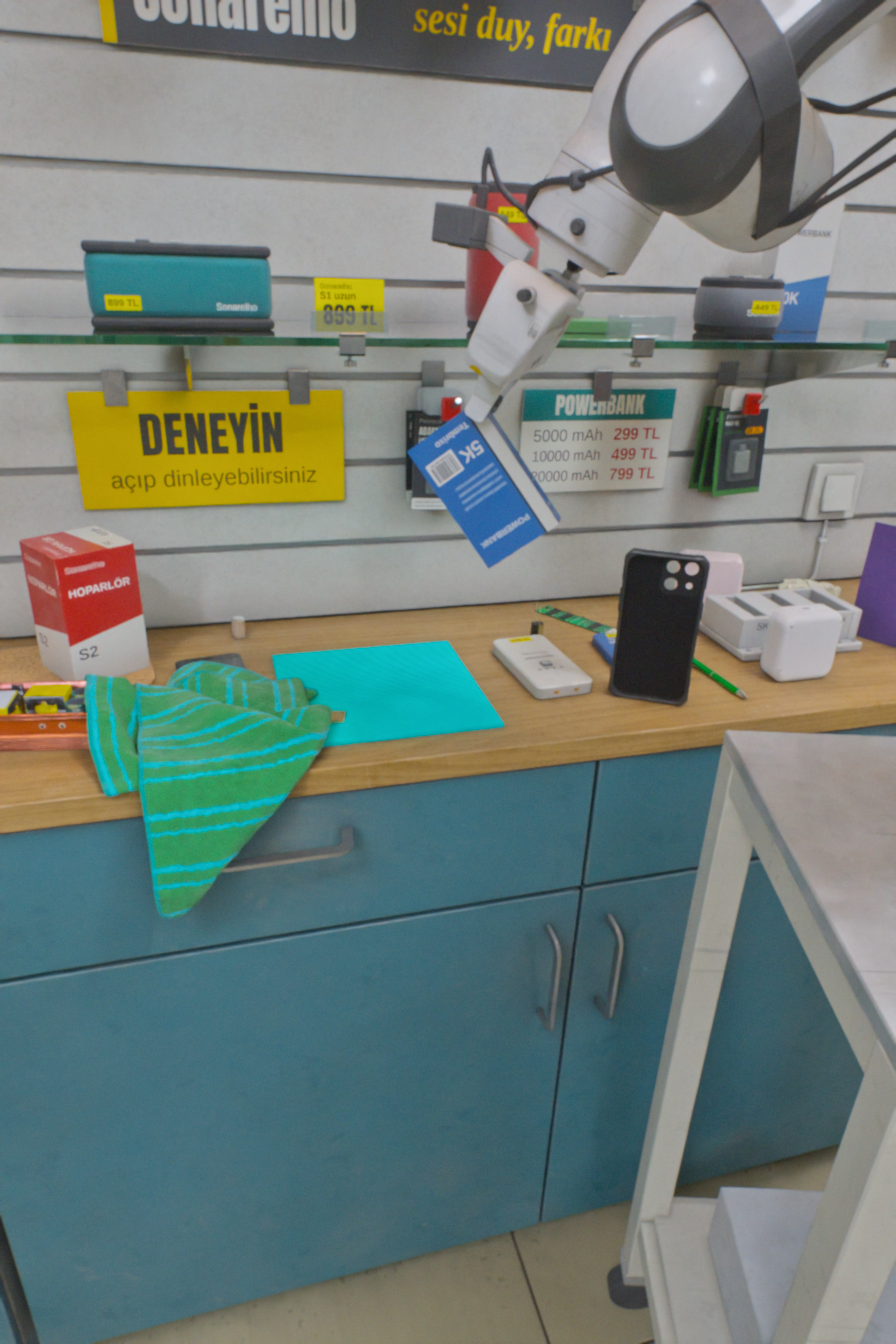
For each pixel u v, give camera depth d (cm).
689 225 56.5
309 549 107.3
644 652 91.8
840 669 102.1
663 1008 107.6
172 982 85.5
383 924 89.5
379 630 108.6
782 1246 96.0
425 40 87.3
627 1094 113.3
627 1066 110.7
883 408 120.6
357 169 91.0
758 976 110.0
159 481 98.6
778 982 111.6
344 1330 115.6
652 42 48.2
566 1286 121.4
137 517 100.2
